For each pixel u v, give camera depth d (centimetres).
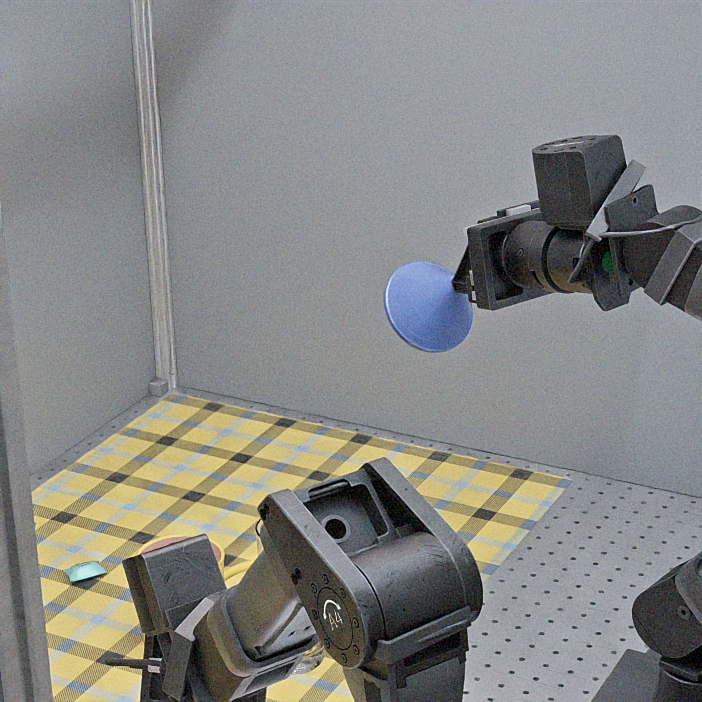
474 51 196.0
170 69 216.1
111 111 213.6
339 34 203.2
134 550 195.3
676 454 202.7
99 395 221.9
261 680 126.6
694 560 146.8
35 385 209.6
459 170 202.4
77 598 186.5
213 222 221.6
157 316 229.2
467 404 213.7
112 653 176.9
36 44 198.6
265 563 114.5
